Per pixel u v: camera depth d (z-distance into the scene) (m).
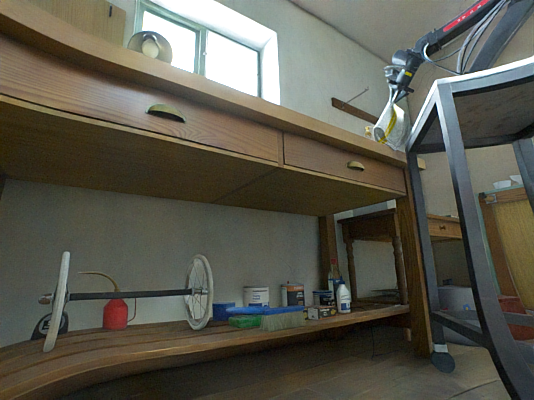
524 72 0.768
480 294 0.670
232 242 1.451
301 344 1.511
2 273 0.950
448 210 2.508
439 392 0.862
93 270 1.084
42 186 1.049
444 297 1.420
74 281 1.041
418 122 1.027
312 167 0.996
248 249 1.496
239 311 0.823
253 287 1.172
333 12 2.304
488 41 0.999
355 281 1.795
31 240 0.998
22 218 0.999
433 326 1.041
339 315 1.165
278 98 1.882
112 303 0.938
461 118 1.003
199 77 0.754
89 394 0.938
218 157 0.827
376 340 1.521
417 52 1.142
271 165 0.899
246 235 1.507
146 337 0.793
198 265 1.326
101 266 1.103
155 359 1.127
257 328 0.903
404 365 1.087
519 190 1.976
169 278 1.241
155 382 0.989
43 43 0.588
